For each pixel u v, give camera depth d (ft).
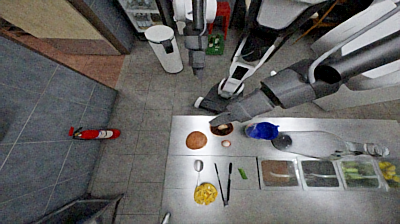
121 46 5.132
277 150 1.580
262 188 1.416
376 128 1.718
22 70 2.314
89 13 3.716
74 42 4.827
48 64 2.698
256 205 1.366
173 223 1.293
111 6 4.439
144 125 4.497
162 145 4.265
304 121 1.729
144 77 5.226
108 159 4.067
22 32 5.961
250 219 1.321
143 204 3.658
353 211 1.369
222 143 1.509
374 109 4.957
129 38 5.571
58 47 5.134
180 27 5.662
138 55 5.636
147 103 4.807
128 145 4.238
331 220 1.335
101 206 3.252
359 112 4.894
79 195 3.506
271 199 1.390
